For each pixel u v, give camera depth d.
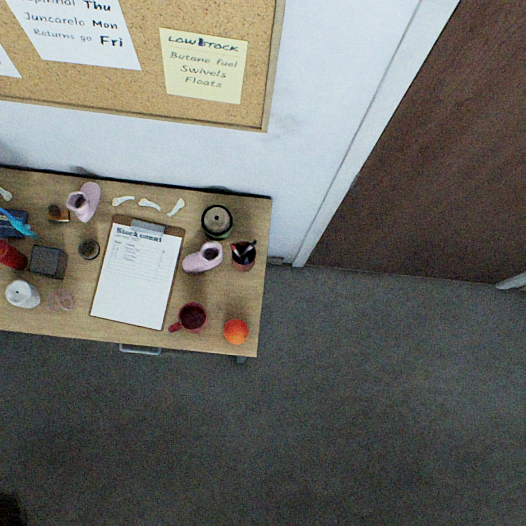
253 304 1.673
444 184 1.512
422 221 1.823
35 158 1.635
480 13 0.866
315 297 2.557
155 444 2.454
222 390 2.492
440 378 2.531
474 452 2.496
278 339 2.528
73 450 2.440
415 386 2.523
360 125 1.218
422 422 2.504
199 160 1.516
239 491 2.442
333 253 2.328
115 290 1.660
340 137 1.301
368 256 2.318
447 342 2.552
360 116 1.198
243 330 1.594
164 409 2.474
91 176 1.729
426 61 0.994
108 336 1.648
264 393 2.497
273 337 2.528
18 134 1.482
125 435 2.455
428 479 2.475
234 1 0.866
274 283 2.559
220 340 1.657
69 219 1.673
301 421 2.487
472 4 0.849
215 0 0.869
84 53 1.047
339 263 2.485
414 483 2.471
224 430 2.471
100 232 1.684
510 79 1.023
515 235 1.871
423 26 0.882
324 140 1.324
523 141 1.242
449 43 0.941
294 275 2.566
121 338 1.648
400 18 0.890
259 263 1.689
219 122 1.255
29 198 1.690
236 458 2.458
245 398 2.491
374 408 2.505
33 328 1.643
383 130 1.261
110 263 1.670
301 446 2.474
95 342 2.499
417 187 1.550
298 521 2.435
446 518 2.457
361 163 1.402
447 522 2.455
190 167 1.571
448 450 2.493
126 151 1.511
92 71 1.106
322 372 2.517
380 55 0.986
